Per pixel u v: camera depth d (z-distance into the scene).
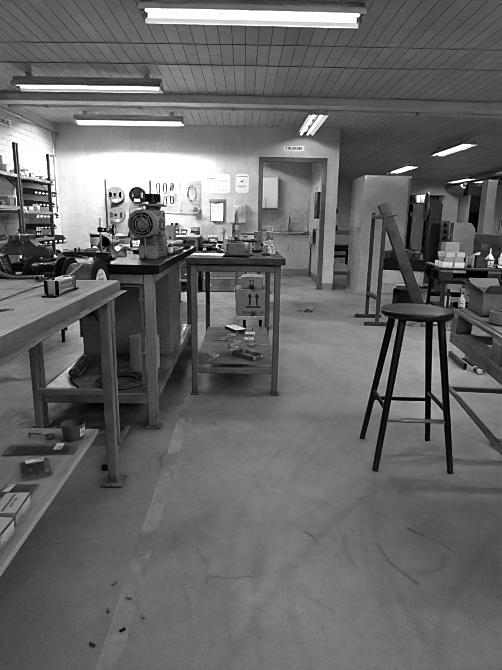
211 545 1.715
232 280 7.844
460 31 3.785
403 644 1.318
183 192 7.962
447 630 1.365
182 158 7.852
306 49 4.260
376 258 7.779
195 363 3.177
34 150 6.995
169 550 1.685
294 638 1.333
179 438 2.556
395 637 1.340
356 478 2.184
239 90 5.640
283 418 2.842
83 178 7.898
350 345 4.571
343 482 2.149
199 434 2.610
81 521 1.837
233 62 4.645
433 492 2.078
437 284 8.373
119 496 2.010
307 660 1.265
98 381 2.853
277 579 1.555
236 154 7.852
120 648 1.291
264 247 3.361
